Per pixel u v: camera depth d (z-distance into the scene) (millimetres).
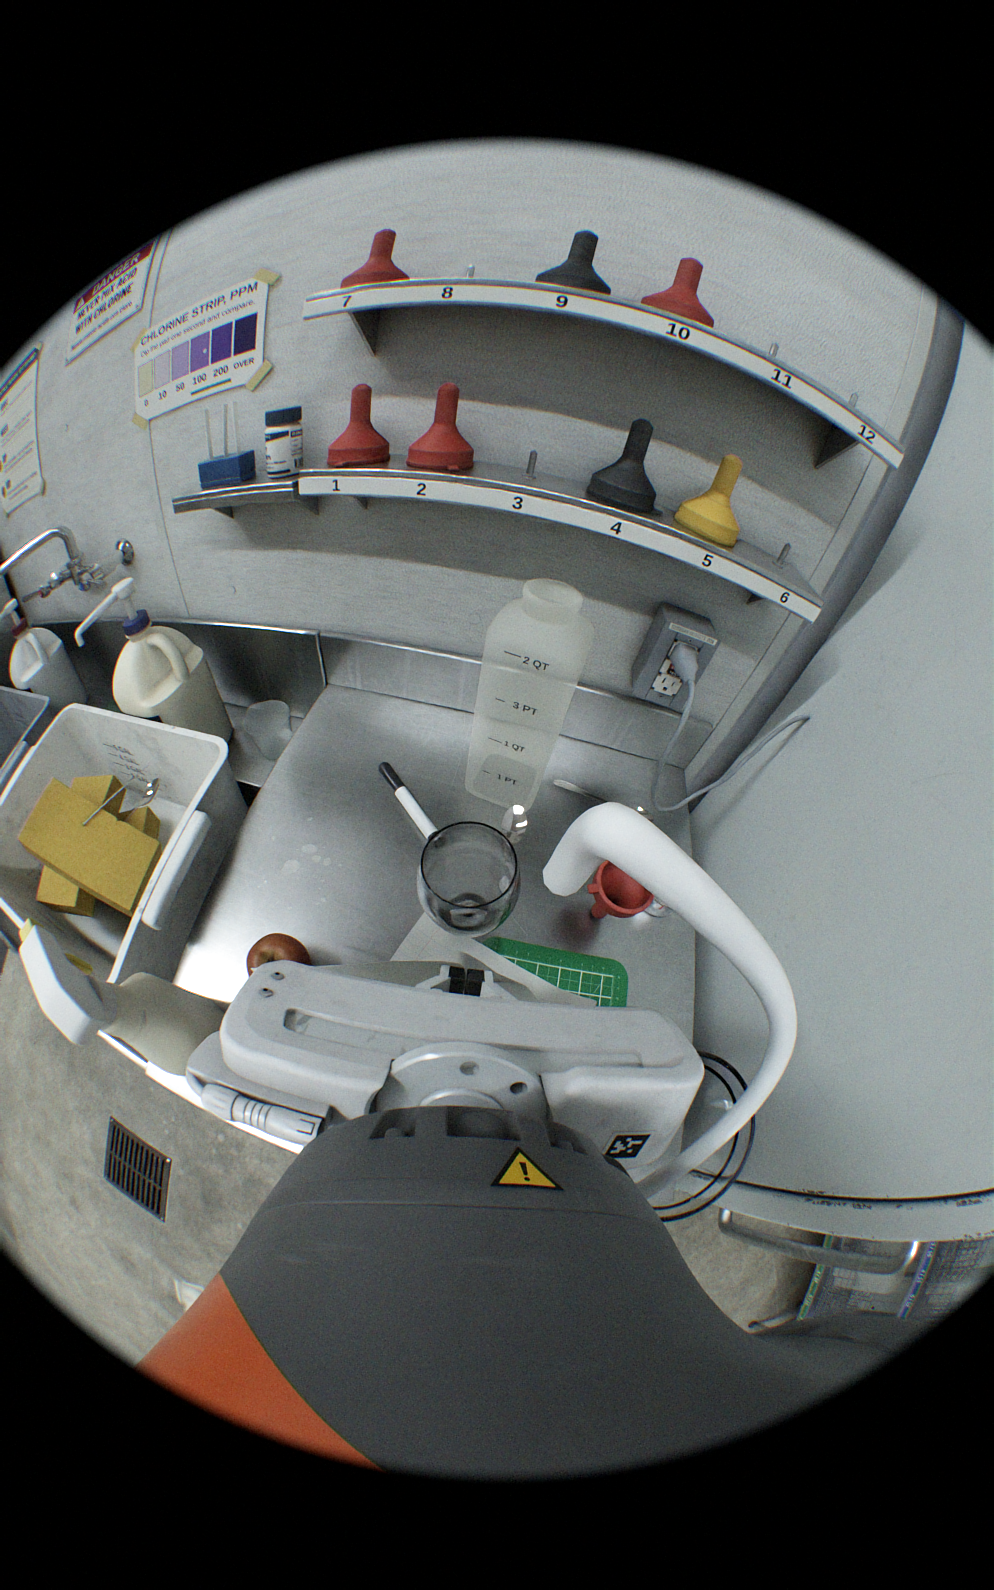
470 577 468
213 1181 701
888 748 284
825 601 394
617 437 297
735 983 455
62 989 125
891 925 244
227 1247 561
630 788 608
